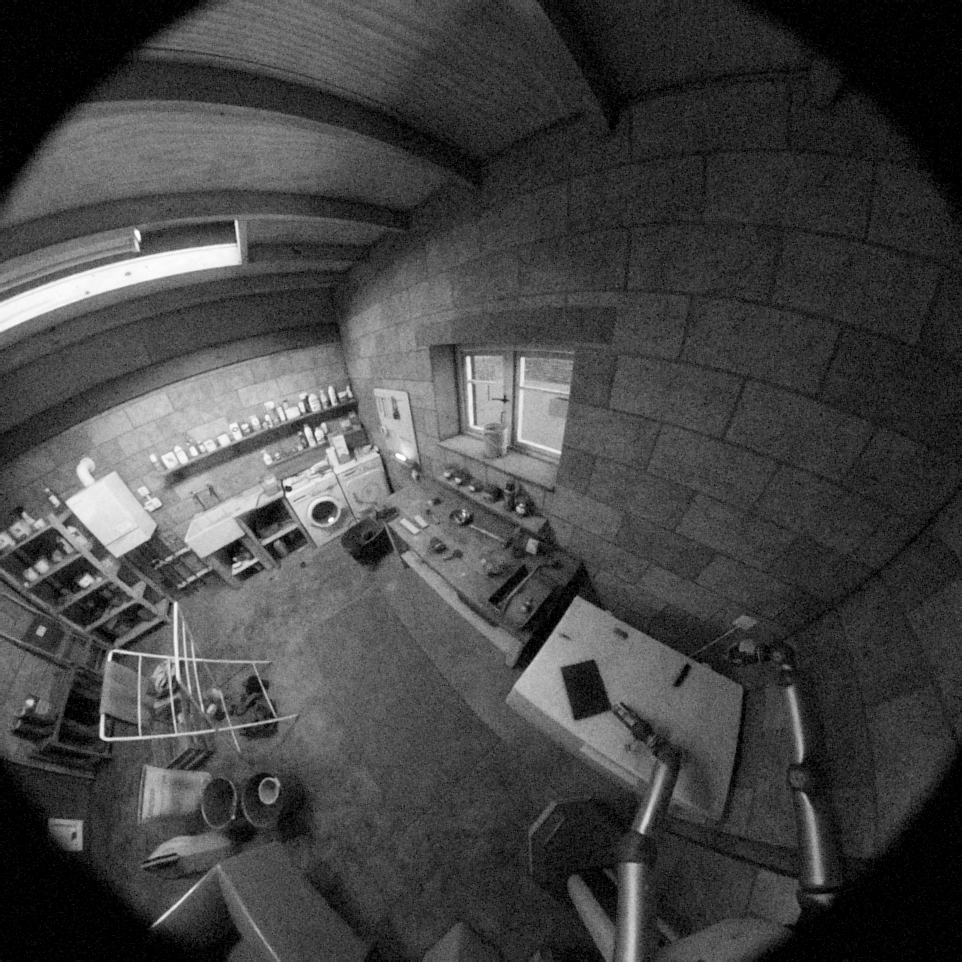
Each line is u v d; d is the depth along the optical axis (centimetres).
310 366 219.7
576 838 45.4
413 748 100.2
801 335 28.6
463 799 75.8
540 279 74.1
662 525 85.3
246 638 147.1
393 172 56.7
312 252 103.3
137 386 94.8
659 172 29.9
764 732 34.7
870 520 24.5
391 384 191.3
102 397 72.5
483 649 160.6
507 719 116.5
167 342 104.0
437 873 40.3
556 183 48.5
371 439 290.8
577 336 77.0
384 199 74.9
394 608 191.6
